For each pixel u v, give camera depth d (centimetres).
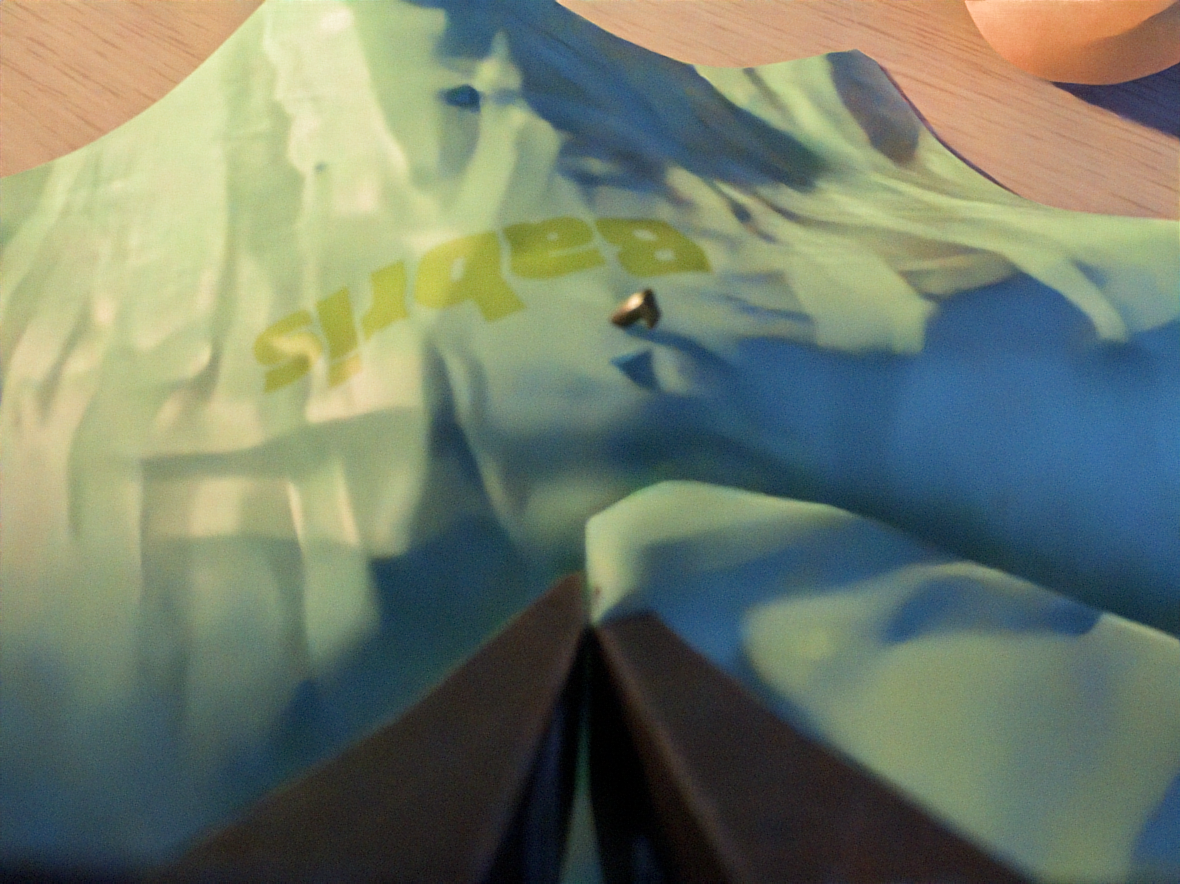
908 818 5.6
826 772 6.2
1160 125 24.1
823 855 5.2
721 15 25.8
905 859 5.2
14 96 23.4
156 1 25.5
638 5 25.9
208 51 24.5
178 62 24.2
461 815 5.5
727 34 25.4
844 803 5.8
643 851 6.9
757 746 6.5
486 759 6.1
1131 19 21.0
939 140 23.5
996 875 5.1
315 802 5.5
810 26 25.7
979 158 23.2
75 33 24.7
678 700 7.2
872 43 25.4
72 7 25.3
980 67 25.0
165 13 25.2
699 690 7.4
